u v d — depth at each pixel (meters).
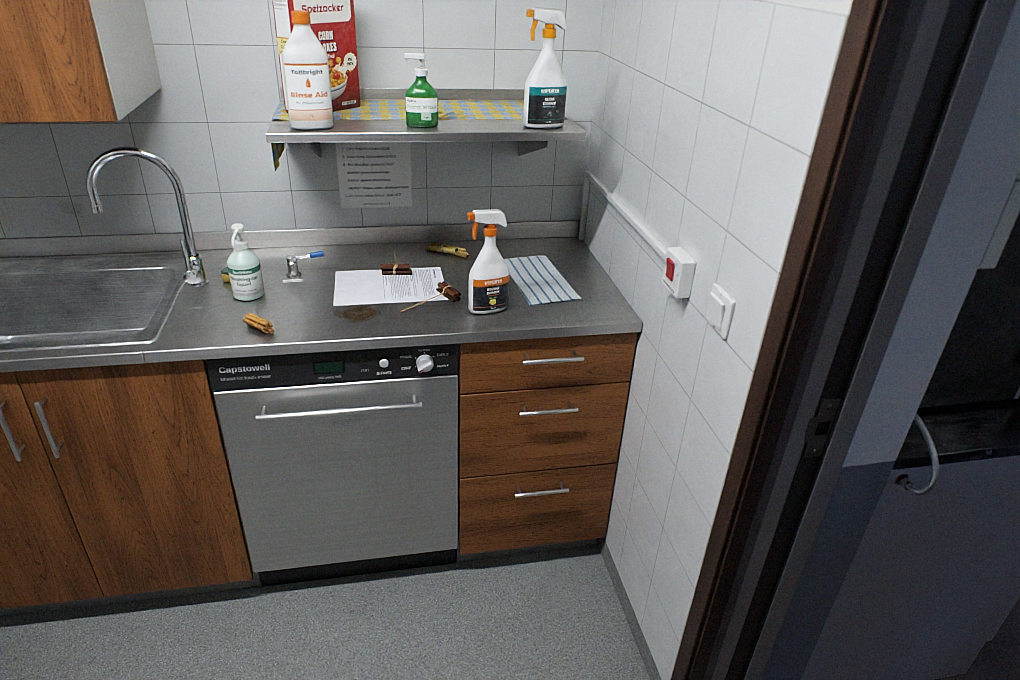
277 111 1.714
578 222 2.202
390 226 2.089
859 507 1.397
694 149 1.411
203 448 1.700
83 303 1.894
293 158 1.942
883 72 0.908
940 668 1.866
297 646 1.900
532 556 2.217
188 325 1.630
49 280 1.848
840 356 1.157
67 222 1.910
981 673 1.915
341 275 1.901
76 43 1.359
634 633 1.962
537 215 2.178
